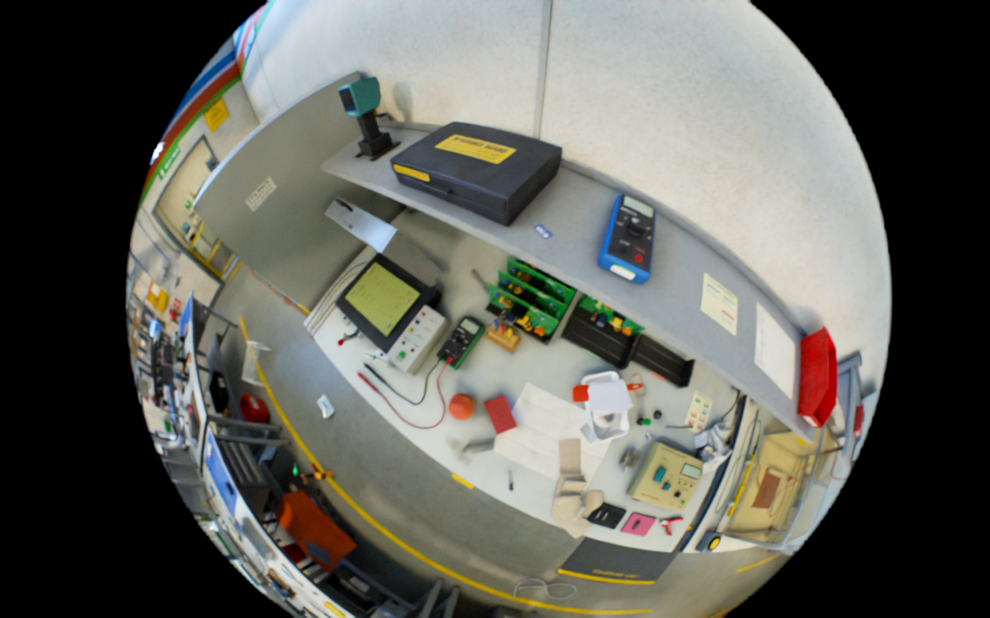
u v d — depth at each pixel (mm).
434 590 644
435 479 1229
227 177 245
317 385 1450
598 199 407
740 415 609
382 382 673
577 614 560
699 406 635
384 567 789
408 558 882
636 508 492
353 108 349
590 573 830
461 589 765
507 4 194
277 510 638
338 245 802
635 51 198
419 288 769
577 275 329
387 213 966
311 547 560
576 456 590
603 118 351
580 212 387
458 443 610
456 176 332
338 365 695
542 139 469
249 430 1113
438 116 540
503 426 614
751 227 301
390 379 688
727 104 171
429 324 701
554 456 595
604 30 188
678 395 662
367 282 767
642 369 711
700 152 281
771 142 151
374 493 1126
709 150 265
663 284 326
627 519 476
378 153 489
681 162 325
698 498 465
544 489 548
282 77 488
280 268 582
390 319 707
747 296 321
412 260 578
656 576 676
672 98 236
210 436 373
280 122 315
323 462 1170
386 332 687
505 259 896
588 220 379
